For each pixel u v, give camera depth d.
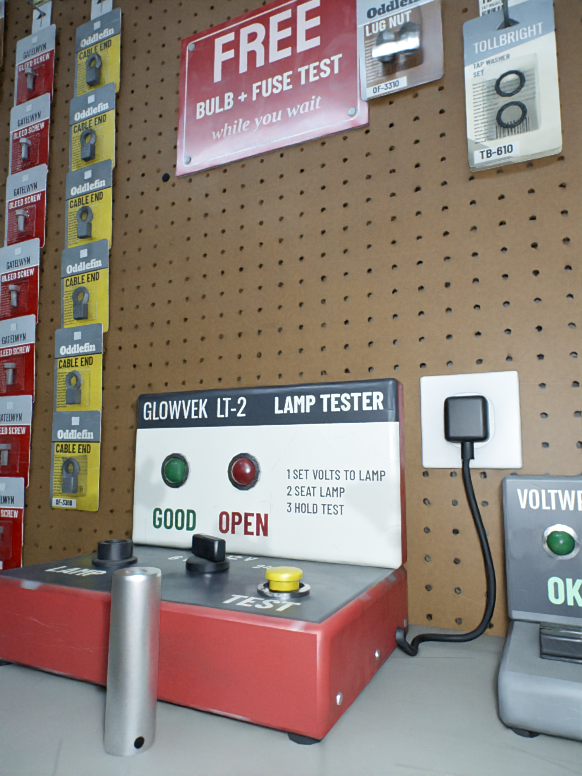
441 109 0.520
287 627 0.271
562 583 0.357
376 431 0.422
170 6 0.699
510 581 0.372
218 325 0.604
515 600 0.368
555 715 0.266
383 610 0.355
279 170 0.593
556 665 0.289
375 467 0.418
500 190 0.486
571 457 0.435
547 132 0.463
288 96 0.595
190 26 0.679
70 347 0.693
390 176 0.534
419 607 0.473
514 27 0.486
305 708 0.261
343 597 0.319
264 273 0.586
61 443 0.681
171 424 0.510
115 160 0.709
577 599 0.352
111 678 0.262
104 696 0.320
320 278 0.555
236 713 0.276
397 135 0.536
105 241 0.686
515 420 0.446
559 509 0.363
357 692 0.300
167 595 0.322
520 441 0.443
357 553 0.416
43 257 0.749
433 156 0.517
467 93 0.498
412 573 0.479
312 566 0.413
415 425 0.494
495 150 0.481
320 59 0.583
